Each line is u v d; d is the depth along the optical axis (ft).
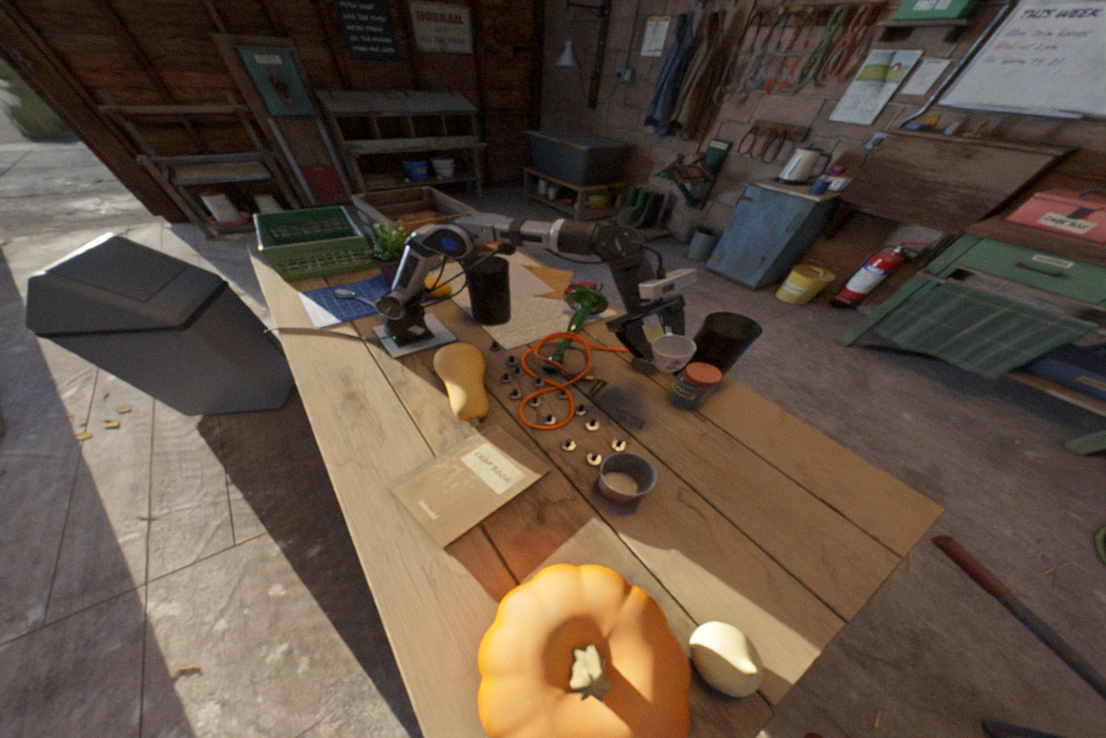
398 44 9.613
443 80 10.713
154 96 8.223
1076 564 3.901
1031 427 5.435
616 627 1.128
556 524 1.751
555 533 1.717
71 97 7.517
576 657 1.075
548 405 2.348
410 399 2.334
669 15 7.928
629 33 8.826
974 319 5.052
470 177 12.208
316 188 10.891
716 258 8.550
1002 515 4.305
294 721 2.737
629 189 10.418
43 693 2.793
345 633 3.161
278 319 2.943
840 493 1.950
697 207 9.572
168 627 3.138
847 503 1.906
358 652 3.066
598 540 1.701
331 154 10.416
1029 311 4.606
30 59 6.953
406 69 10.089
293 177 10.434
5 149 15.272
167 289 3.616
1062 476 4.775
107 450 4.439
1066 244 4.357
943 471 4.752
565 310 3.219
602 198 11.288
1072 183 5.014
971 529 4.153
